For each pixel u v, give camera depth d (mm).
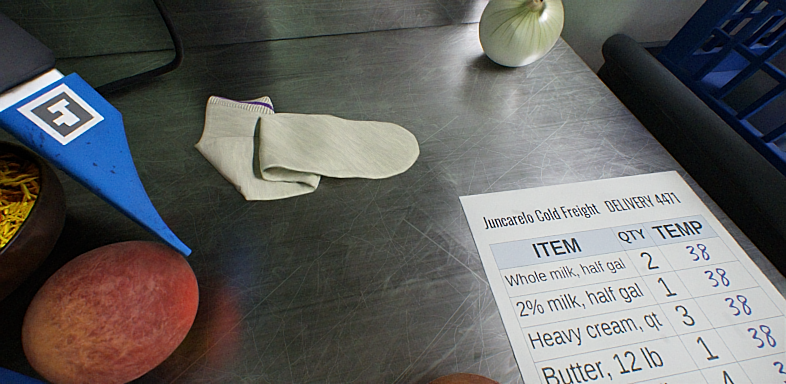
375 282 213
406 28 392
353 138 279
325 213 242
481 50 370
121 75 325
